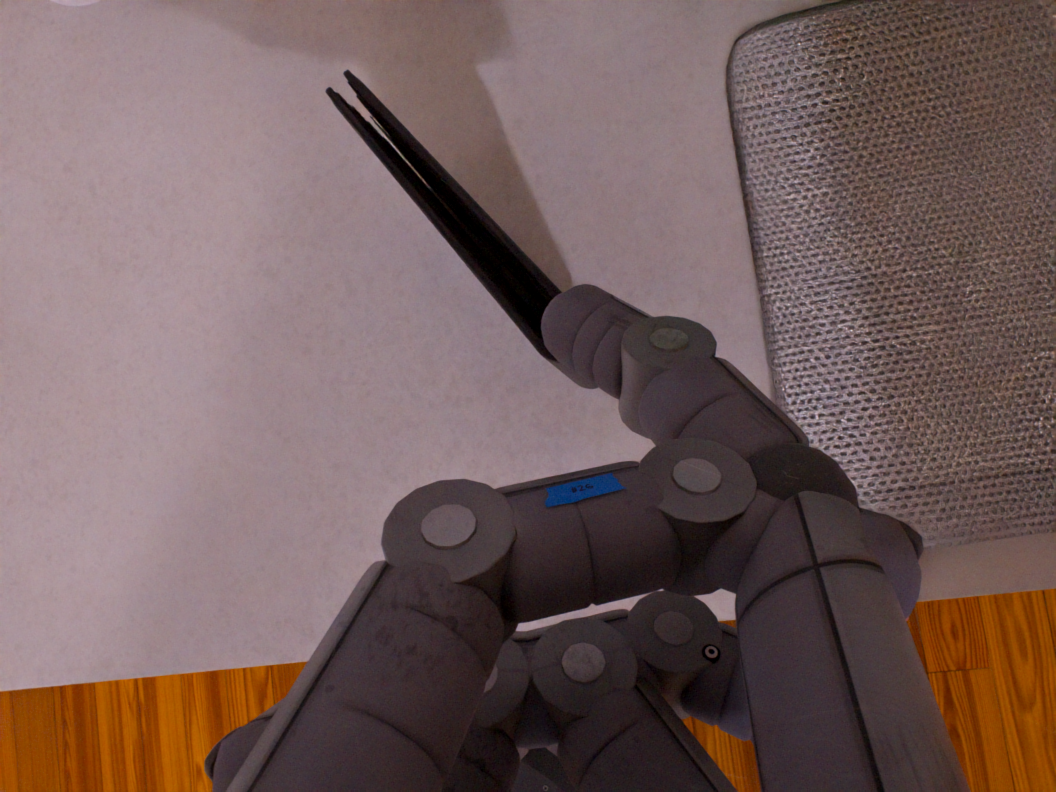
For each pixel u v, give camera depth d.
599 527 0.109
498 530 0.108
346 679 0.090
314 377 0.300
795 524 0.105
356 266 0.300
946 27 0.264
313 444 0.299
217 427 0.307
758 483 0.115
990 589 0.250
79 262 0.324
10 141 0.335
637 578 0.111
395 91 0.302
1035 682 1.041
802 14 0.273
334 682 0.090
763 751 0.089
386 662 0.091
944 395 0.251
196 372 0.310
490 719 0.131
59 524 0.318
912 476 0.251
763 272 0.269
